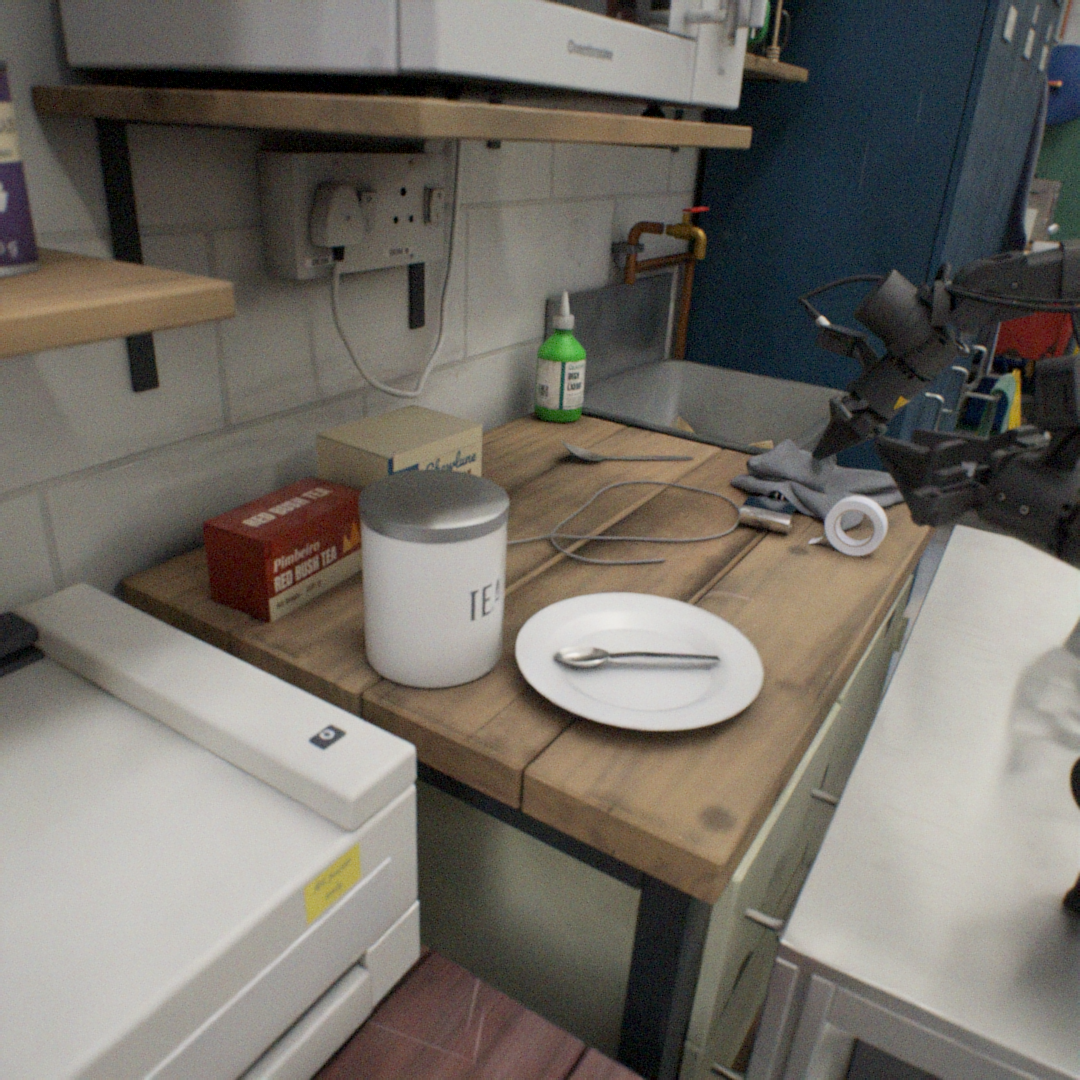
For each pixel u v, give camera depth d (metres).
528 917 0.755
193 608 0.774
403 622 0.660
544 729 0.647
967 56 1.366
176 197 0.780
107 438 0.789
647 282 1.586
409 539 0.628
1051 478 0.569
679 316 1.746
